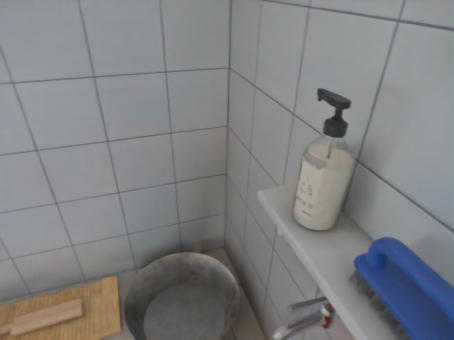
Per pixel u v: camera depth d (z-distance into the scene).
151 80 0.877
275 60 0.658
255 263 1.005
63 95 0.816
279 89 0.663
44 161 0.891
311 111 0.562
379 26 0.386
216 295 1.173
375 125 0.421
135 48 0.817
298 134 0.619
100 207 1.041
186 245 1.284
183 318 1.088
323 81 0.514
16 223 0.963
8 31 0.701
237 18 0.815
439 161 0.340
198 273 1.203
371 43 0.403
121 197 1.049
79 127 0.875
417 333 0.300
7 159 0.851
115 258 1.185
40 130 0.842
